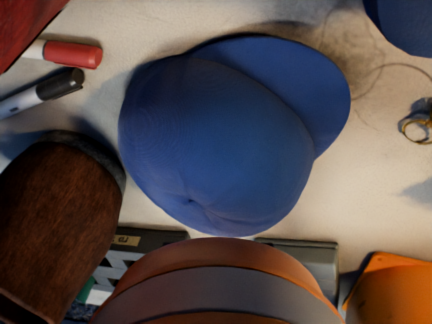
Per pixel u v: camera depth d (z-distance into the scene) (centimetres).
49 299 35.8
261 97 32.7
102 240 42.4
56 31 37.4
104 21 35.6
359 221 44.7
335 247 47.3
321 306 10.7
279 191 33.4
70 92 40.3
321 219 45.8
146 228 54.7
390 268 47.5
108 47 37.4
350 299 53.5
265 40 31.7
